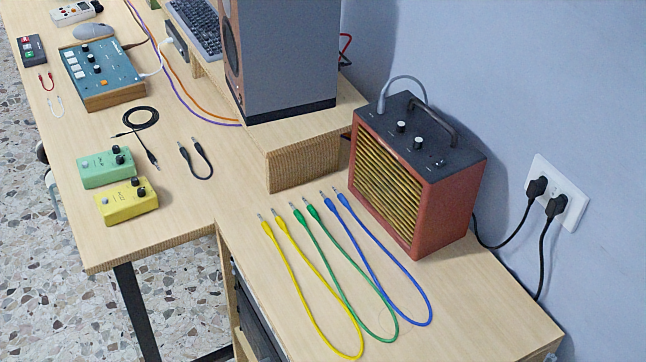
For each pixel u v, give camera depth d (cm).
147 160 143.0
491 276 117.5
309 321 109.6
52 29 180.6
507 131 108.7
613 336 101.3
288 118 133.6
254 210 127.7
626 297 96.0
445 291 114.9
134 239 126.7
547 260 110.3
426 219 110.2
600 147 91.0
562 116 95.8
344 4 146.3
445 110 123.5
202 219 130.9
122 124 151.6
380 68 141.1
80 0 192.5
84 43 168.4
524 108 102.9
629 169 87.6
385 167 120.8
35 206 231.9
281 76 125.4
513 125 106.8
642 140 84.0
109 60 163.2
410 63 129.3
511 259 119.9
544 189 103.0
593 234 98.0
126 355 190.2
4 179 241.3
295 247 120.5
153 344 156.0
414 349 106.3
